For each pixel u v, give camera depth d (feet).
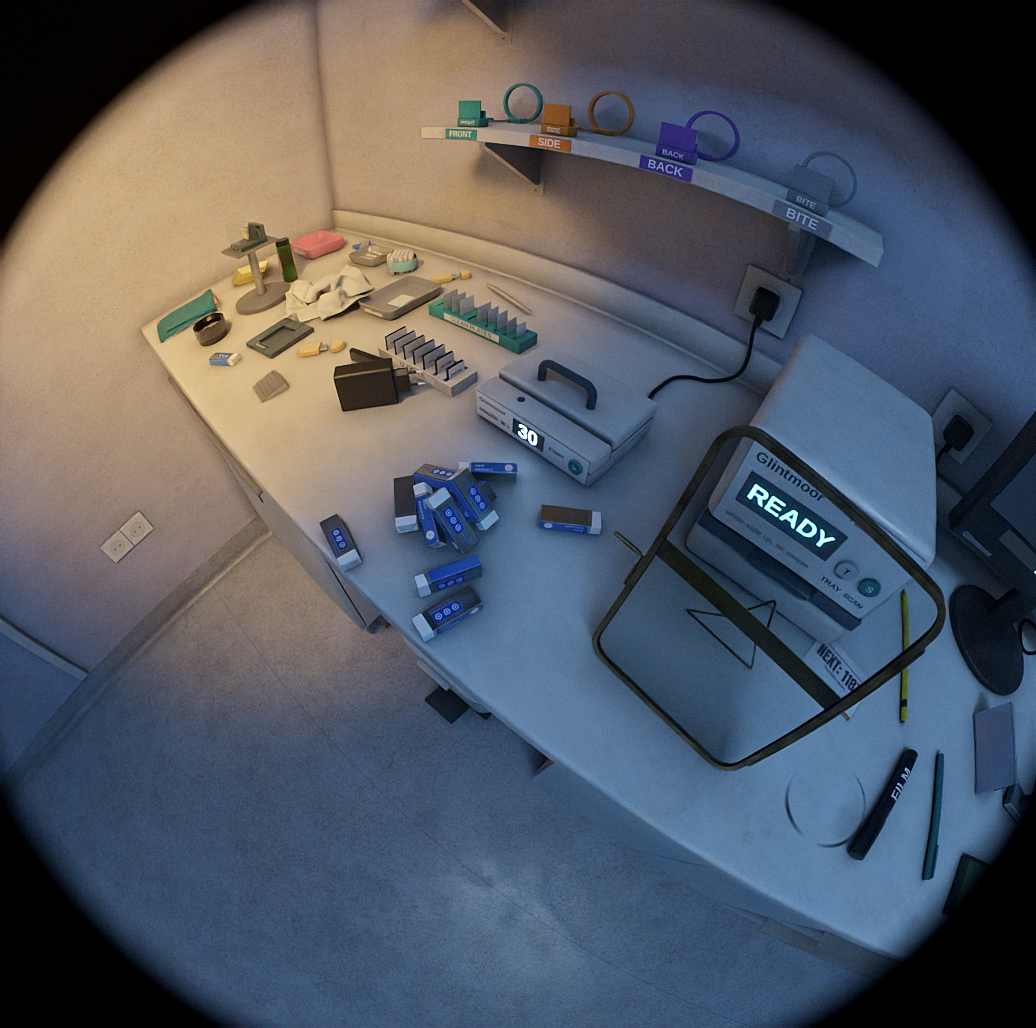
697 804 0.979
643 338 2.199
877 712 1.091
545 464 1.637
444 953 2.518
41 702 2.694
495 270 2.601
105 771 2.941
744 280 1.690
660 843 1.844
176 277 2.431
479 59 1.548
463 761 3.578
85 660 3.161
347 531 1.438
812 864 0.835
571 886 2.935
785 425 0.983
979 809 0.797
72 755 2.919
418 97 1.927
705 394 1.949
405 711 3.811
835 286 1.422
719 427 1.817
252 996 1.921
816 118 0.964
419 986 2.294
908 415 1.098
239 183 2.334
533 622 1.286
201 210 2.244
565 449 1.506
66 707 3.030
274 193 2.628
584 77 1.393
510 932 2.672
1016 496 0.846
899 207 0.988
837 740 1.052
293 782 3.310
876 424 1.039
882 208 1.045
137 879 2.352
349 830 3.120
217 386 1.906
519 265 2.461
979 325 1.008
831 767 1.004
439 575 1.283
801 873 0.824
